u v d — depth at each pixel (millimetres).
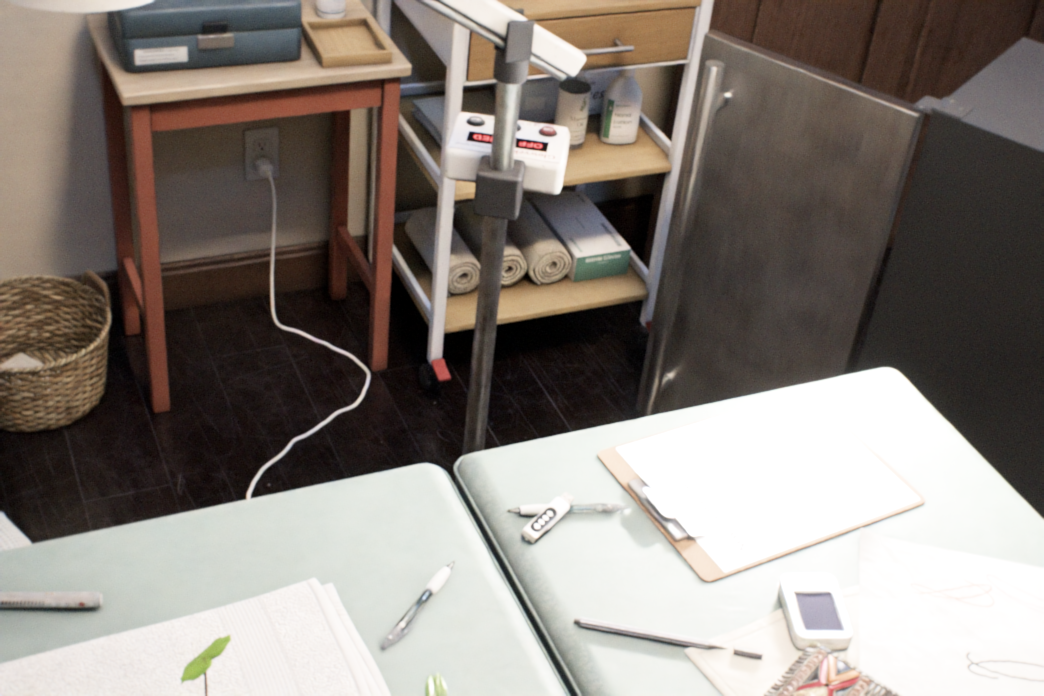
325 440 2709
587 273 2935
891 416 1758
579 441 1659
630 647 1414
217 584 1426
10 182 2692
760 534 1558
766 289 2441
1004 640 1471
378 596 1435
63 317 2795
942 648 1454
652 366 2598
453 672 1366
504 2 2447
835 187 2270
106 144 2661
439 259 2655
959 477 1677
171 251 2922
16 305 2764
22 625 1359
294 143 2889
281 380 2839
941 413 2352
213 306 3015
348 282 3134
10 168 2675
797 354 2462
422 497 1557
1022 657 1454
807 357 2452
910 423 1750
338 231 2959
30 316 2790
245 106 2426
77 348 2856
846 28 3014
